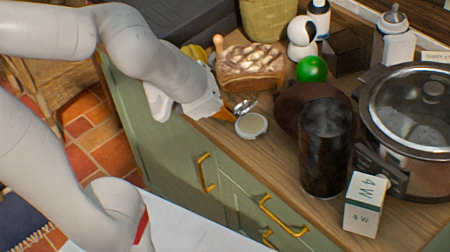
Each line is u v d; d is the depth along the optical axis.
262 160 1.218
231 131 1.283
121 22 0.762
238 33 1.519
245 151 1.240
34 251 2.153
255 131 1.261
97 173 2.378
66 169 0.730
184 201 1.918
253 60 1.298
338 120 1.085
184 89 0.883
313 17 1.400
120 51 0.746
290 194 1.153
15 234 2.206
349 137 1.026
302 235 1.263
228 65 1.308
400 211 1.104
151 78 0.823
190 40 1.422
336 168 1.063
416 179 1.042
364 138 1.088
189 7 1.420
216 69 1.330
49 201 0.735
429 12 1.274
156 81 0.841
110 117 2.597
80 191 0.752
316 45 1.410
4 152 0.666
